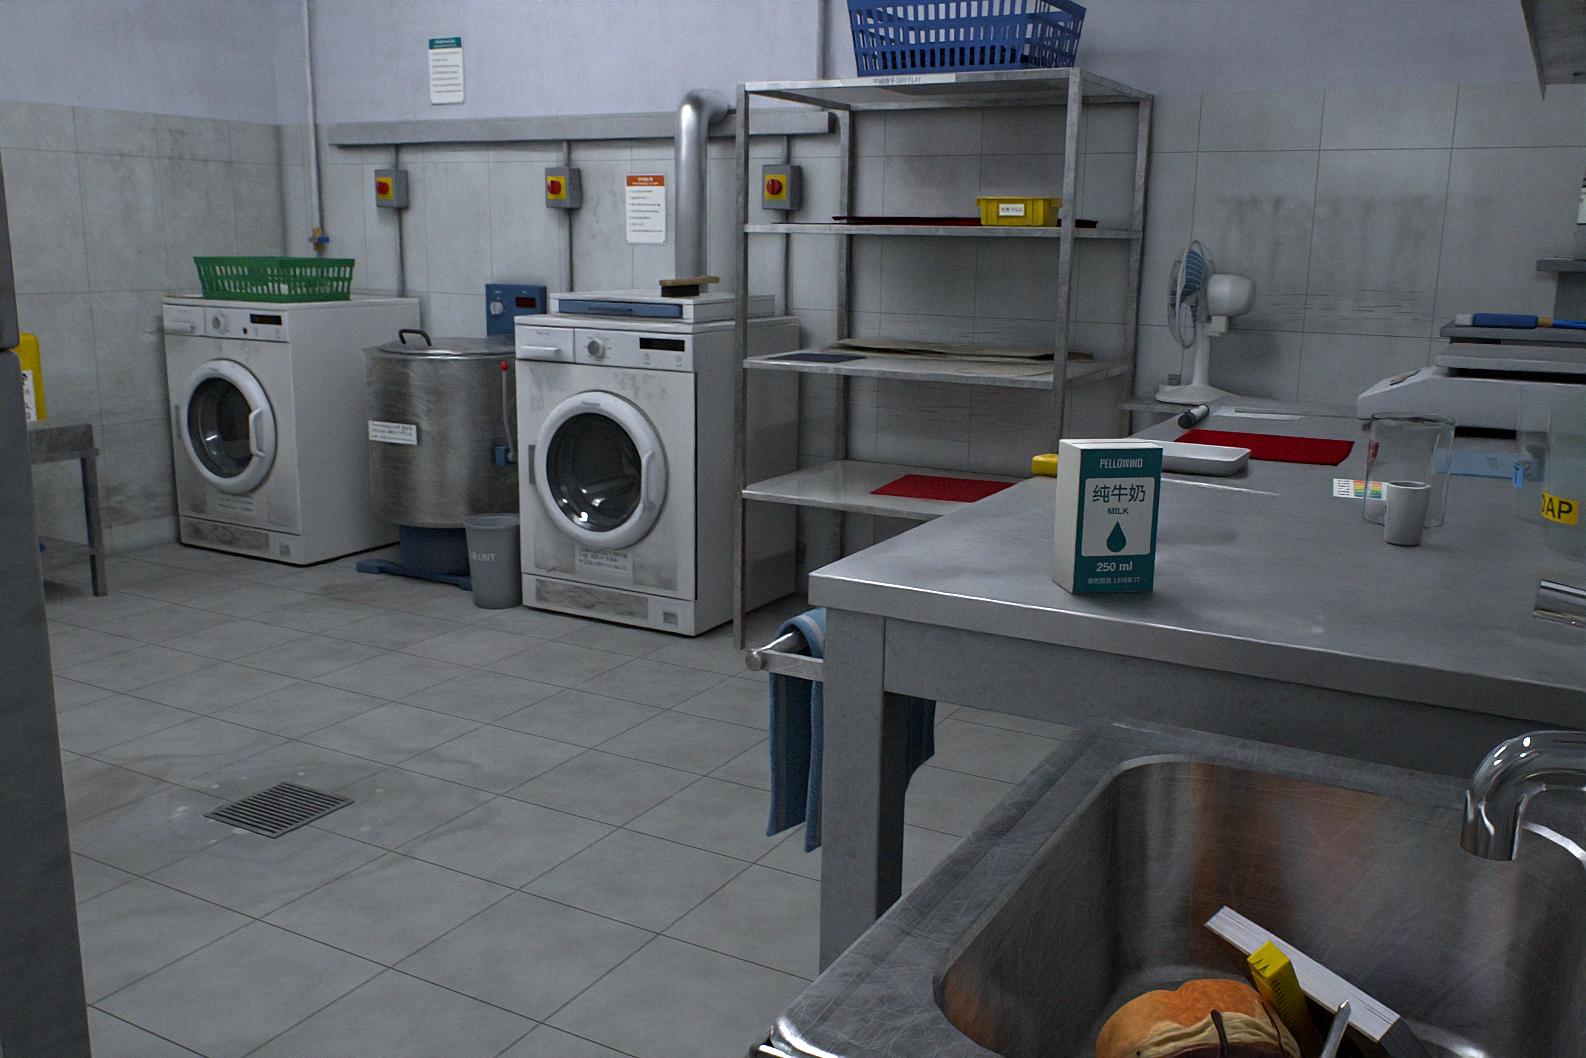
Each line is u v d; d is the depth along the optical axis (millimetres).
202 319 4610
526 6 4506
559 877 2437
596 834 2613
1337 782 723
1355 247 3413
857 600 1005
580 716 3245
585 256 4561
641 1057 1910
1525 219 3224
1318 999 598
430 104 4767
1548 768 514
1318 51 3380
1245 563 1073
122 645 3736
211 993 2053
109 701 3297
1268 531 1192
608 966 2145
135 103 4632
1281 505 1310
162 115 4720
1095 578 971
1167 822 758
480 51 4630
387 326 4793
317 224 5098
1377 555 1107
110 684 3419
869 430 4160
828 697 1043
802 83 3389
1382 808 712
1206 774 753
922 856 2542
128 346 4708
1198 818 756
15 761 345
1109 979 730
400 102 4840
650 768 2938
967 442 4011
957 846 635
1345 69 3357
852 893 1064
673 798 2784
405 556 4497
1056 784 712
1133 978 752
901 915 569
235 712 3236
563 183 4471
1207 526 1209
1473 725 824
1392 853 711
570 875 2445
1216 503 1315
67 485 4571
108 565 4605
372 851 2527
